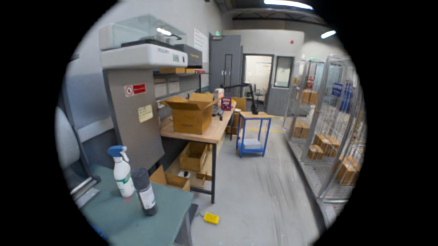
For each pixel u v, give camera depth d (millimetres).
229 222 1367
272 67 4441
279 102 4795
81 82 763
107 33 585
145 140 1060
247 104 6662
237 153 2618
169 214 556
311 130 1858
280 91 4653
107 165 1030
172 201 621
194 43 2405
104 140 991
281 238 1173
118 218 513
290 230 1240
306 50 6283
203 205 1566
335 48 5776
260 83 7510
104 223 477
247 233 1250
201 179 1700
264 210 1491
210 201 1620
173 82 1900
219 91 2096
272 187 1820
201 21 2586
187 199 635
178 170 1850
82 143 818
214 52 3343
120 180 576
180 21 1834
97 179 677
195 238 1205
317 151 2046
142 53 580
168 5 1495
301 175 2020
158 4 1323
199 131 1286
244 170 2162
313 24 5694
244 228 1301
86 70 780
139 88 933
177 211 572
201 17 2555
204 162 2019
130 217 526
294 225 1287
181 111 1254
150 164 1121
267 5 5357
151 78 1042
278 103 4817
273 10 3634
